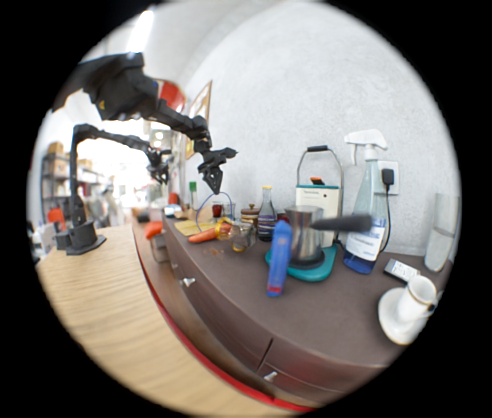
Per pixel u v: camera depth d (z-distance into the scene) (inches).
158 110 5.17
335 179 11.17
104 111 2.27
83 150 43.17
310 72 8.96
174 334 2.90
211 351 14.37
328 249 9.39
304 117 12.22
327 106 9.56
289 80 11.73
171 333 2.89
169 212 25.42
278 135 15.65
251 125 18.98
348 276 5.94
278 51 10.31
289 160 15.17
